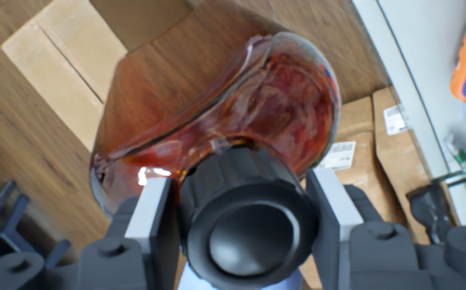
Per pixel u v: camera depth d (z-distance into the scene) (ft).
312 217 0.354
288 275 0.371
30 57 3.898
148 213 0.354
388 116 4.503
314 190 0.388
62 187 7.031
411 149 4.044
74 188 6.982
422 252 0.295
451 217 4.400
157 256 0.323
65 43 3.738
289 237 0.356
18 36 3.784
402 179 4.287
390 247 0.275
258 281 0.366
